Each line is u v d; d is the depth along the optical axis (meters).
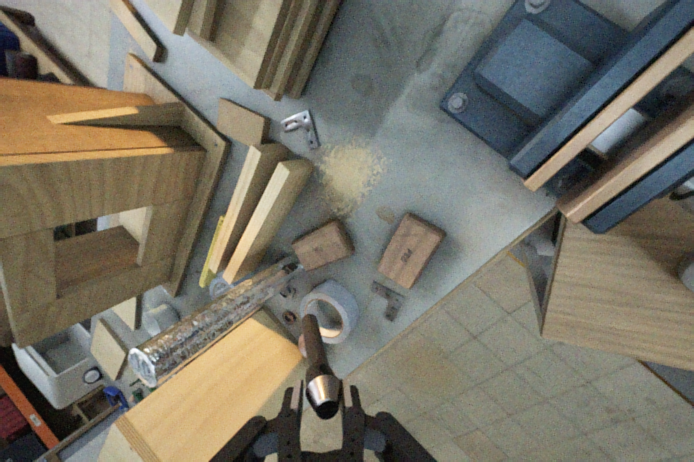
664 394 1.052
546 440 1.322
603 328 0.534
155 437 0.416
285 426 0.173
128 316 1.016
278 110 0.488
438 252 0.439
